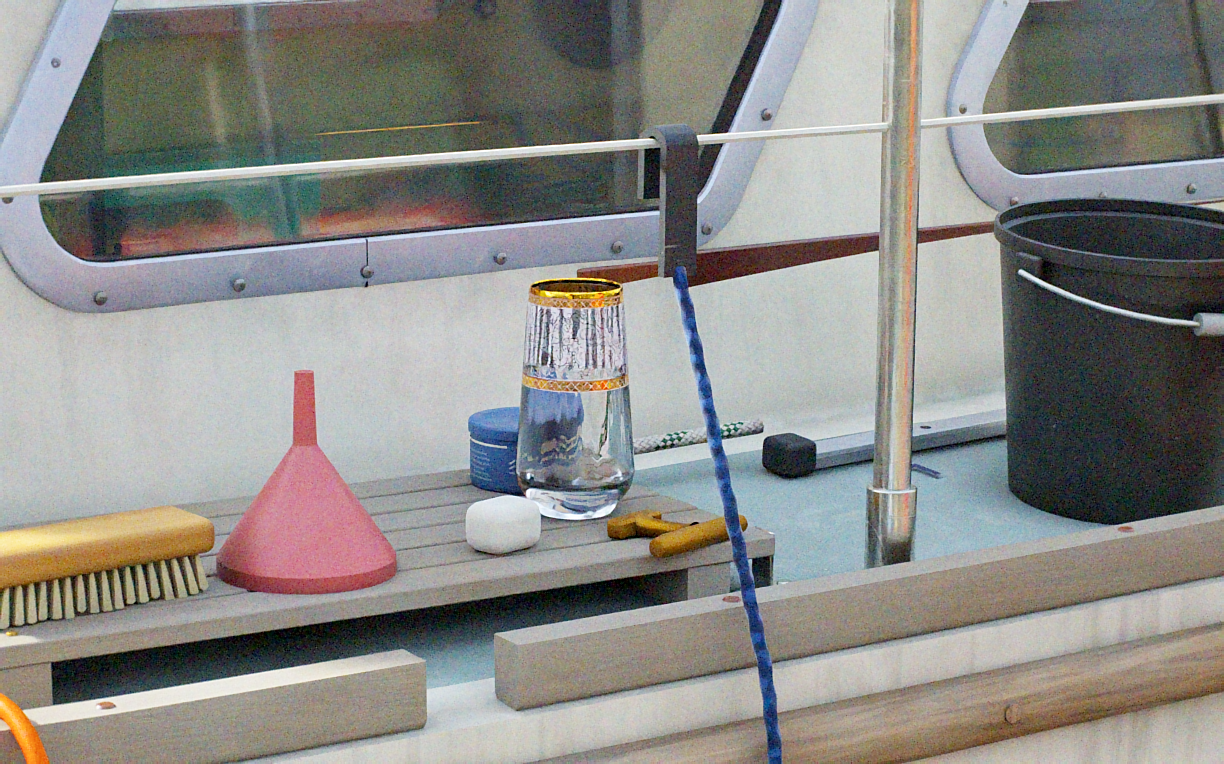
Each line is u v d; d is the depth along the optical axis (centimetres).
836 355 244.2
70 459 207.0
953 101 250.2
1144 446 216.4
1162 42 265.9
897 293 196.8
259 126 215.9
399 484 212.3
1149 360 214.0
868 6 245.6
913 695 193.4
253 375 214.9
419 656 188.2
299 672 173.8
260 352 215.2
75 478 207.3
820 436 238.4
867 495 200.5
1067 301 214.7
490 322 225.9
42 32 205.3
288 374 216.5
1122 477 217.3
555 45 229.9
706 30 237.7
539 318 200.3
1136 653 202.8
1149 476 217.2
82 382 207.5
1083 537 203.1
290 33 217.2
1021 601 199.2
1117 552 203.0
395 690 175.3
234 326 214.0
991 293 253.5
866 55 245.6
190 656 186.5
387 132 221.8
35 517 205.6
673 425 235.4
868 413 245.2
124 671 183.5
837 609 191.2
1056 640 200.7
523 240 226.8
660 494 222.1
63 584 178.1
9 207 203.5
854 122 245.0
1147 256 231.2
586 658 181.9
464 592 187.9
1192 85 268.1
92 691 180.1
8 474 204.5
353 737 174.6
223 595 184.3
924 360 249.4
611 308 200.3
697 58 237.3
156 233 211.5
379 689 174.7
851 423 242.3
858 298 245.4
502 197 227.4
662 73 235.4
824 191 243.3
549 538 198.2
